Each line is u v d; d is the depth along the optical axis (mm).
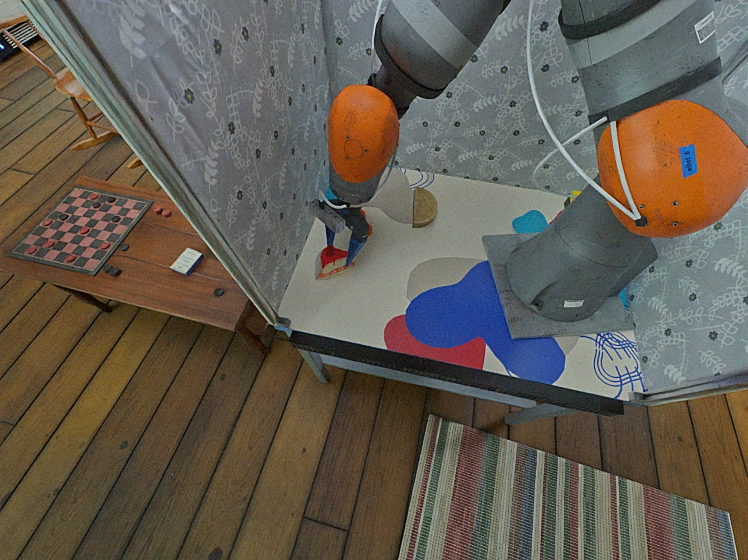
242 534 1101
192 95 365
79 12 224
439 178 981
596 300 686
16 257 1096
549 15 608
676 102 366
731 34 577
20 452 1206
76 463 1193
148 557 1065
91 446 1221
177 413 1286
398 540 1102
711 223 417
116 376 1353
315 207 634
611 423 1306
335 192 617
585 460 1237
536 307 734
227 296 1045
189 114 366
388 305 761
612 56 379
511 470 1207
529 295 730
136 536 1091
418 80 461
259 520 1121
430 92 482
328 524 1121
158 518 1118
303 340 716
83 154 2032
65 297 1530
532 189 965
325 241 851
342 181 582
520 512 1143
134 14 281
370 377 1376
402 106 585
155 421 1270
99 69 244
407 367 691
